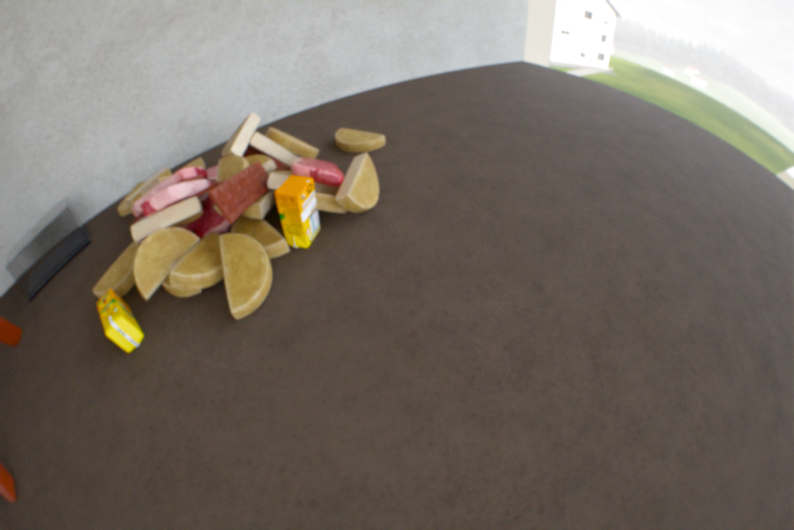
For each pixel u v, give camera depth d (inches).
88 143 21.67
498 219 21.79
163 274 16.13
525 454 11.04
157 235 16.24
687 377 12.22
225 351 14.77
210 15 24.40
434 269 18.60
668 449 9.83
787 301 14.16
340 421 12.44
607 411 11.87
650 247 19.47
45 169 18.30
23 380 10.80
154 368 13.67
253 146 24.18
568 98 45.71
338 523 9.28
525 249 19.60
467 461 11.07
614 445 10.65
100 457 9.29
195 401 12.62
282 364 14.38
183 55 25.16
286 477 10.53
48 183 19.25
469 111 37.91
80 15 12.84
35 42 9.97
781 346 11.62
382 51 43.88
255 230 19.87
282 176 21.31
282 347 15.06
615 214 22.25
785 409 8.45
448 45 52.06
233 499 9.52
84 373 12.65
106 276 16.93
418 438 11.89
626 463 9.92
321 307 16.84
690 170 29.41
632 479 9.32
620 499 8.82
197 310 16.64
